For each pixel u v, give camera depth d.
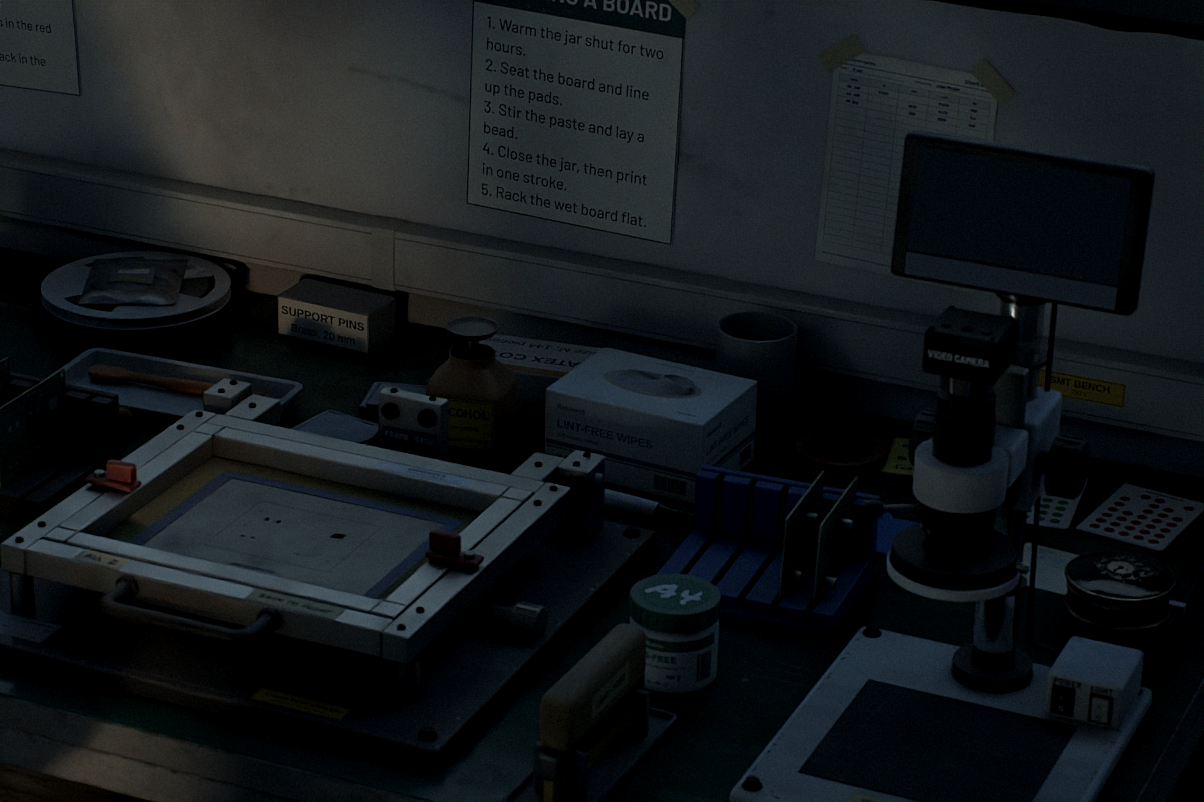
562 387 2.650
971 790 2.163
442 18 2.853
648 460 2.624
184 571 2.319
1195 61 2.579
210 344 2.914
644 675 2.253
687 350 2.875
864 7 2.681
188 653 2.321
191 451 2.513
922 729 2.240
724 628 2.413
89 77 3.036
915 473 2.125
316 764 2.207
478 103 2.868
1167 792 2.302
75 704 2.279
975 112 2.672
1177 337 2.673
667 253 2.846
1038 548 2.556
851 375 2.778
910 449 2.224
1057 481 2.184
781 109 2.747
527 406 2.777
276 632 2.275
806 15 2.705
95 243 3.106
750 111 2.760
